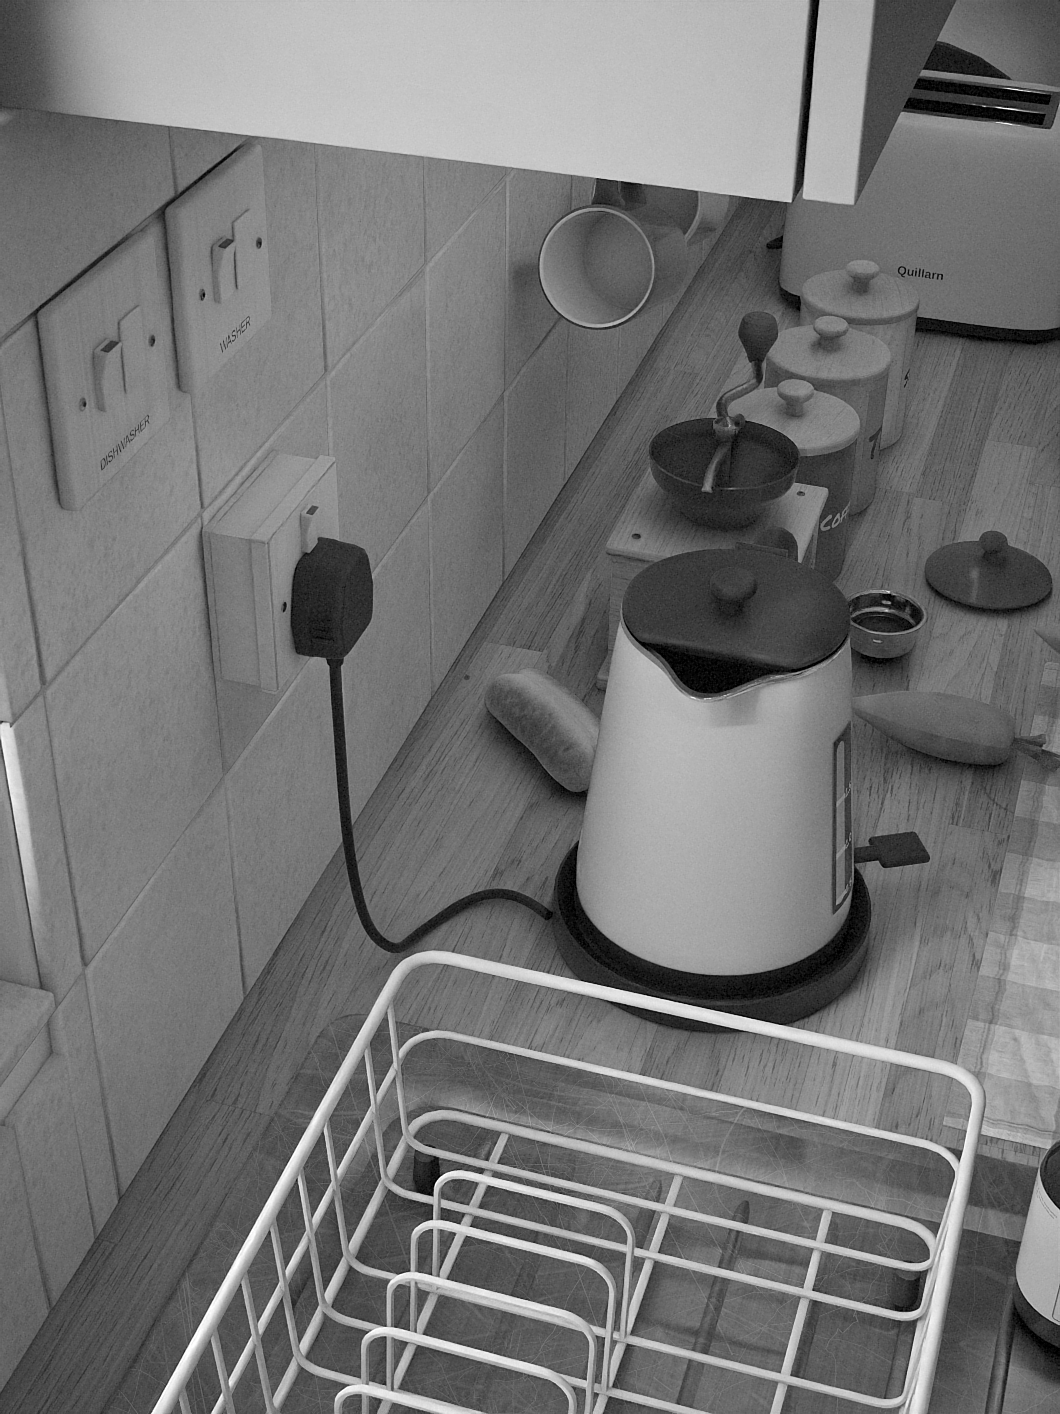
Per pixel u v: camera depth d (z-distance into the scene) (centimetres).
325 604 99.1
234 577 97.3
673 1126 106.5
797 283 188.5
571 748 128.0
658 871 109.3
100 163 80.6
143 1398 92.2
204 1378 93.3
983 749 130.7
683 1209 99.5
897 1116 107.6
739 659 104.6
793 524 135.5
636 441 168.7
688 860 108.1
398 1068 99.7
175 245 87.0
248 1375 93.9
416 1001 114.2
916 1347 92.7
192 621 97.6
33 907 87.9
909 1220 98.9
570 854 121.4
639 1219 101.9
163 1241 100.1
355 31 67.9
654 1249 97.7
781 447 136.1
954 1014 113.9
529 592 149.4
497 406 140.2
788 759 105.6
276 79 69.7
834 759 107.8
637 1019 113.3
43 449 80.5
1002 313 183.3
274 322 100.4
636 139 67.1
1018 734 135.8
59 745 86.6
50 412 79.9
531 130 68.0
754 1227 98.6
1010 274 181.2
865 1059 111.0
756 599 106.7
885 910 121.1
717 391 176.4
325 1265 99.5
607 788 110.7
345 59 68.6
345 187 106.0
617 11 65.0
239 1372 85.2
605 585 150.3
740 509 131.1
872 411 154.6
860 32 63.2
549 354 150.4
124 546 89.0
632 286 141.3
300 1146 88.9
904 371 165.3
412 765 132.1
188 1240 100.1
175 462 92.4
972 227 179.8
